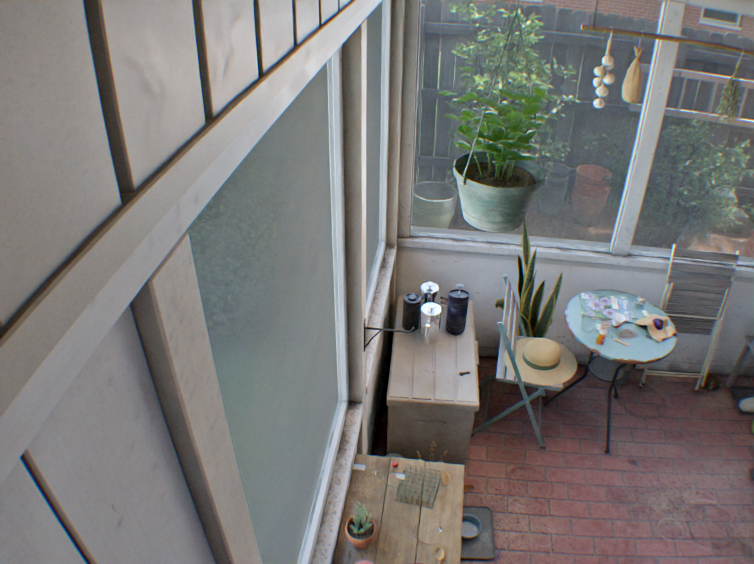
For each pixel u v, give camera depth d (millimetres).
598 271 3278
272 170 1147
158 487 593
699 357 3526
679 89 4823
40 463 389
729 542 2549
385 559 1756
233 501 773
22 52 248
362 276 1951
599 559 2540
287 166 1253
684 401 3381
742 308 3272
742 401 3289
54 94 278
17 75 247
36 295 280
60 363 375
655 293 3305
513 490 2891
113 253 347
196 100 457
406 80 2818
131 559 532
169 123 415
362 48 1529
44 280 288
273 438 1324
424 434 2867
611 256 3194
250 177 1020
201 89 480
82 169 314
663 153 5186
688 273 3188
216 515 713
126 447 521
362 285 1971
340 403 2245
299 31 737
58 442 412
